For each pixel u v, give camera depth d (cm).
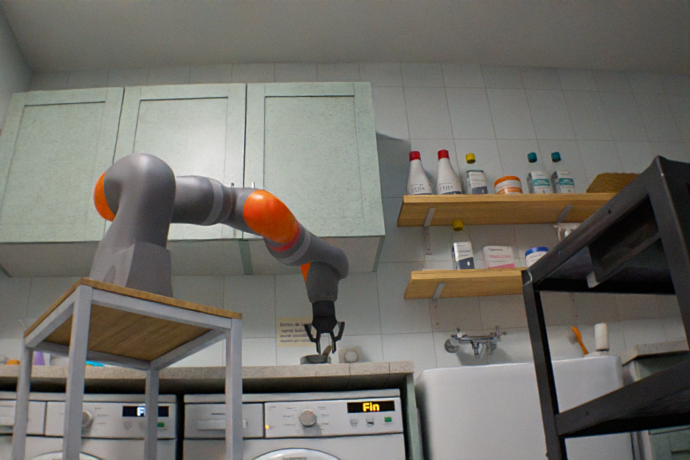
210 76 304.4
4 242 222.8
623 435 180.4
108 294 123.2
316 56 308.5
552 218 275.7
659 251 131.5
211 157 246.0
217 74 305.2
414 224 272.8
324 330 214.8
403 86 309.2
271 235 192.3
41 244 225.6
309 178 244.6
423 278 241.4
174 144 247.6
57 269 245.5
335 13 283.7
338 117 258.5
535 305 157.7
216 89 260.1
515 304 261.7
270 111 257.6
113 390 186.5
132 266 138.4
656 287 177.7
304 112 258.5
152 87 258.7
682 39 304.7
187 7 273.3
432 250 270.4
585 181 292.0
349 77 309.5
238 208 190.1
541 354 152.9
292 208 238.3
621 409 122.6
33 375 172.1
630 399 120.4
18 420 138.0
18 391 141.4
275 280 259.4
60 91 255.2
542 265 157.0
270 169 245.3
